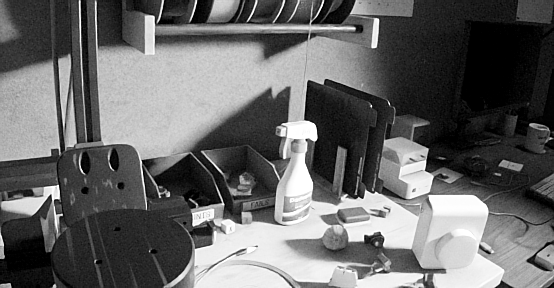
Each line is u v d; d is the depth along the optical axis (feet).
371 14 3.963
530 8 5.365
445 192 3.621
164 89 3.244
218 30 2.624
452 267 2.173
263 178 3.286
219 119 3.528
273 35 3.551
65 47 2.829
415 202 3.446
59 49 2.814
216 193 2.867
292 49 3.672
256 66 3.555
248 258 2.377
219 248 2.466
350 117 3.028
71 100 2.174
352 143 3.026
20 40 2.677
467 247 2.130
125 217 0.612
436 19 4.436
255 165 3.404
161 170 3.234
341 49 3.918
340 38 3.409
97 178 0.704
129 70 3.082
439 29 4.500
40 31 2.724
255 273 2.240
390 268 2.224
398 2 4.088
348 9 2.971
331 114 3.236
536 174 3.962
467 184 3.776
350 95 3.011
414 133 3.988
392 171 3.614
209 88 3.413
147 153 3.316
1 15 2.578
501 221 3.075
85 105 1.945
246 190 3.049
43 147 2.929
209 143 3.544
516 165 4.136
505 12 5.074
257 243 2.533
